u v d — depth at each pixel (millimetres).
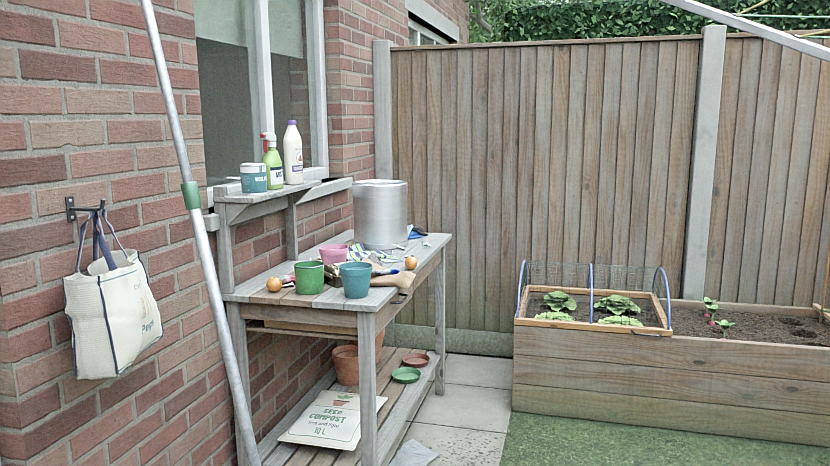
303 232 2645
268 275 2228
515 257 3486
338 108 3023
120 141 1554
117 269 1372
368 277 1930
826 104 2940
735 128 3060
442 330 3034
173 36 1741
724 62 3015
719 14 1295
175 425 1824
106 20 1492
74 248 1424
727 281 3207
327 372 2861
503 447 2616
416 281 2499
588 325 2749
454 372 3388
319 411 2305
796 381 2568
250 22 2391
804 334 2855
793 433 2611
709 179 3104
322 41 2953
